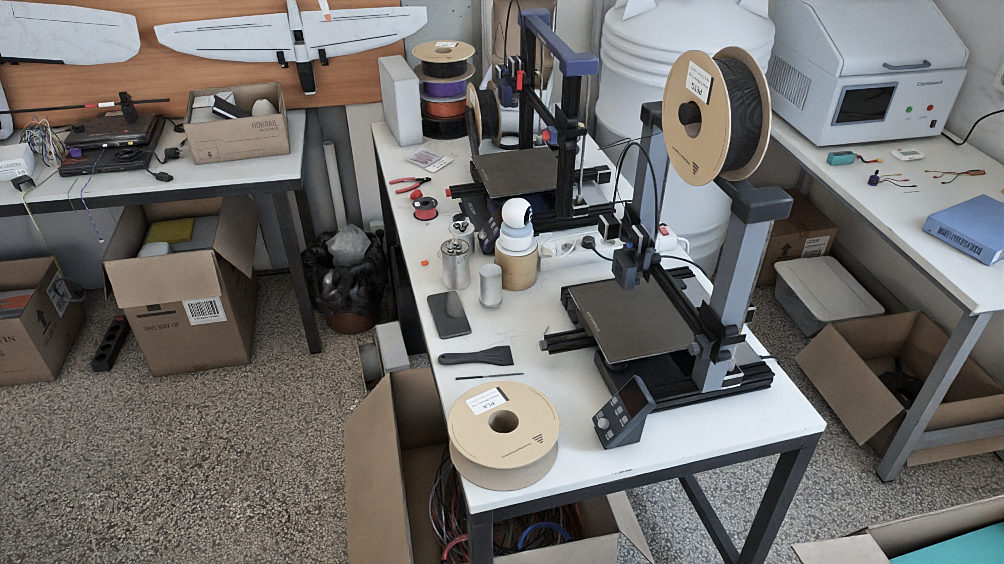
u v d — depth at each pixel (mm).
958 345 1716
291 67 2307
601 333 1340
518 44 2320
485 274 1490
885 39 2087
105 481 2055
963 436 1993
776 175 3049
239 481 2057
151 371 2379
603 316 1380
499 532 1921
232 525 1940
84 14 2013
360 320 2541
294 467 2098
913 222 1846
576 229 1811
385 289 2799
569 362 1414
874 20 2131
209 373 2415
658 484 2056
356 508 1742
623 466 1208
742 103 936
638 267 1346
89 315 2661
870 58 2042
